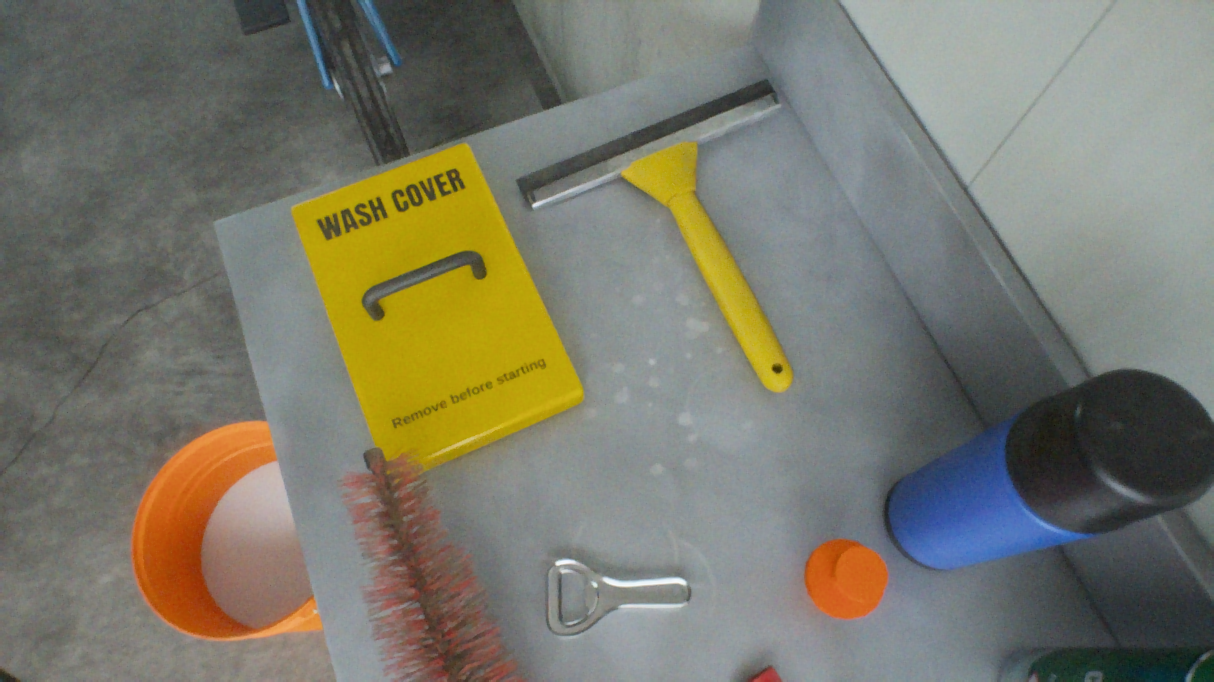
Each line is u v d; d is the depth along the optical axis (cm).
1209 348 44.1
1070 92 46.7
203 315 162.9
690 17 95.6
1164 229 44.0
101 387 157.1
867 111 63.5
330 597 59.0
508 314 64.2
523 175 72.6
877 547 60.6
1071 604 59.1
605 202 71.6
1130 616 55.6
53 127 179.6
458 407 61.3
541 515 61.3
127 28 190.1
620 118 74.9
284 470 62.5
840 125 68.1
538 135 74.2
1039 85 48.7
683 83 76.5
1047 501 40.4
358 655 57.6
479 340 63.4
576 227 70.6
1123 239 46.9
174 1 193.3
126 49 187.8
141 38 189.1
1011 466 42.2
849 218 71.1
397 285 60.8
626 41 122.7
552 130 74.4
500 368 62.5
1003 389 59.9
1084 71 45.2
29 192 173.3
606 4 125.2
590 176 70.8
